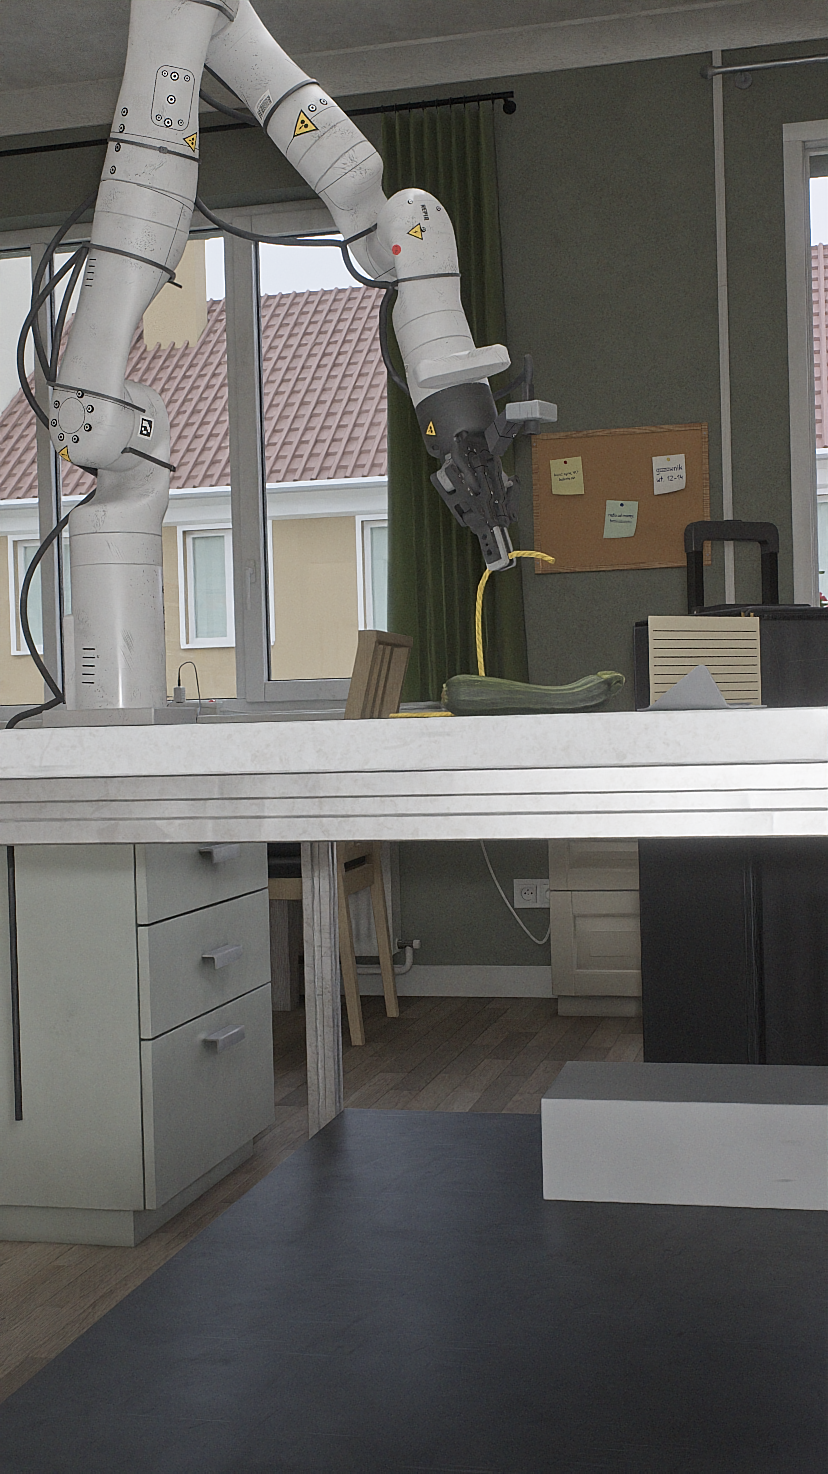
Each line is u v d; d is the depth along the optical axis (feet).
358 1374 4.875
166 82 5.184
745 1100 6.455
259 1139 10.782
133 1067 8.560
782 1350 4.970
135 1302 5.538
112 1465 4.317
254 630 16.936
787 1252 5.867
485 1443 4.388
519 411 5.116
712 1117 6.431
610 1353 4.983
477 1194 6.687
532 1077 12.412
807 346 15.276
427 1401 4.669
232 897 9.895
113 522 5.382
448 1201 6.601
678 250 15.531
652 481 15.602
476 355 5.093
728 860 8.129
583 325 15.752
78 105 16.770
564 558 15.810
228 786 3.333
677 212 15.526
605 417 15.722
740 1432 4.412
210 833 3.343
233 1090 9.685
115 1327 5.312
